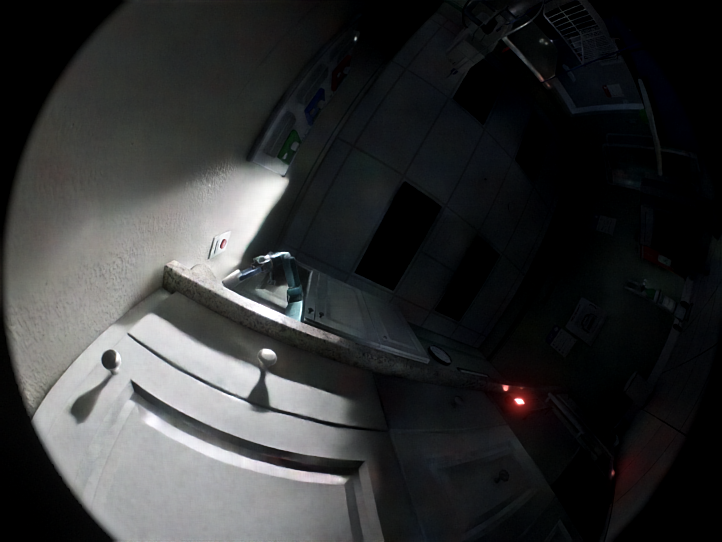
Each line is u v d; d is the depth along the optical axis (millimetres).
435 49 1488
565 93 1733
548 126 1992
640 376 562
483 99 1801
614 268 1367
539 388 746
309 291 1301
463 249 2451
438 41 1433
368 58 834
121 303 175
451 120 1879
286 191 1157
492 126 1944
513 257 2658
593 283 1654
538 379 1947
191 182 279
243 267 974
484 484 211
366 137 1851
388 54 1214
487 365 2657
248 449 164
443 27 1323
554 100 1520
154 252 245
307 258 2185
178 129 171
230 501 90
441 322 2792
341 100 1041
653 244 525
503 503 164
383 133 1858
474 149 2032
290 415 243
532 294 2602
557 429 465
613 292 1323
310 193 1963
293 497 131
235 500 94
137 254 198
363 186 2025
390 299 2517
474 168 2119
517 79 1672
